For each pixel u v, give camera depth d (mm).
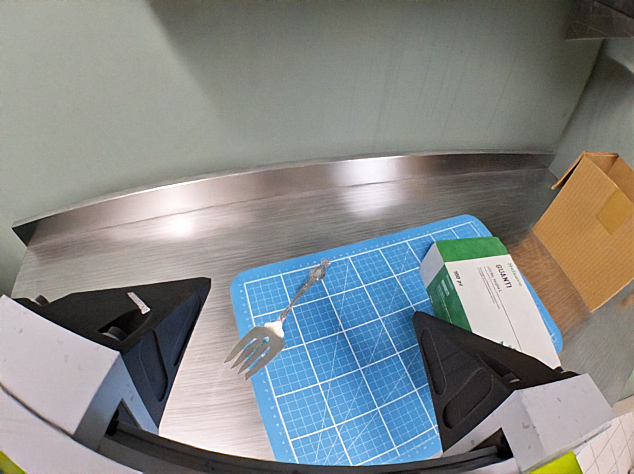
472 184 540
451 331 93
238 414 239
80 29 185
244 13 256
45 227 328
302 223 425
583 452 667
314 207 450
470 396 65
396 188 502
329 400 256
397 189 500
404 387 267
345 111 409
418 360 289
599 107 449
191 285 92
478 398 62
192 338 290
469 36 340
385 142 480
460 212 473
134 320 59
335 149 462
